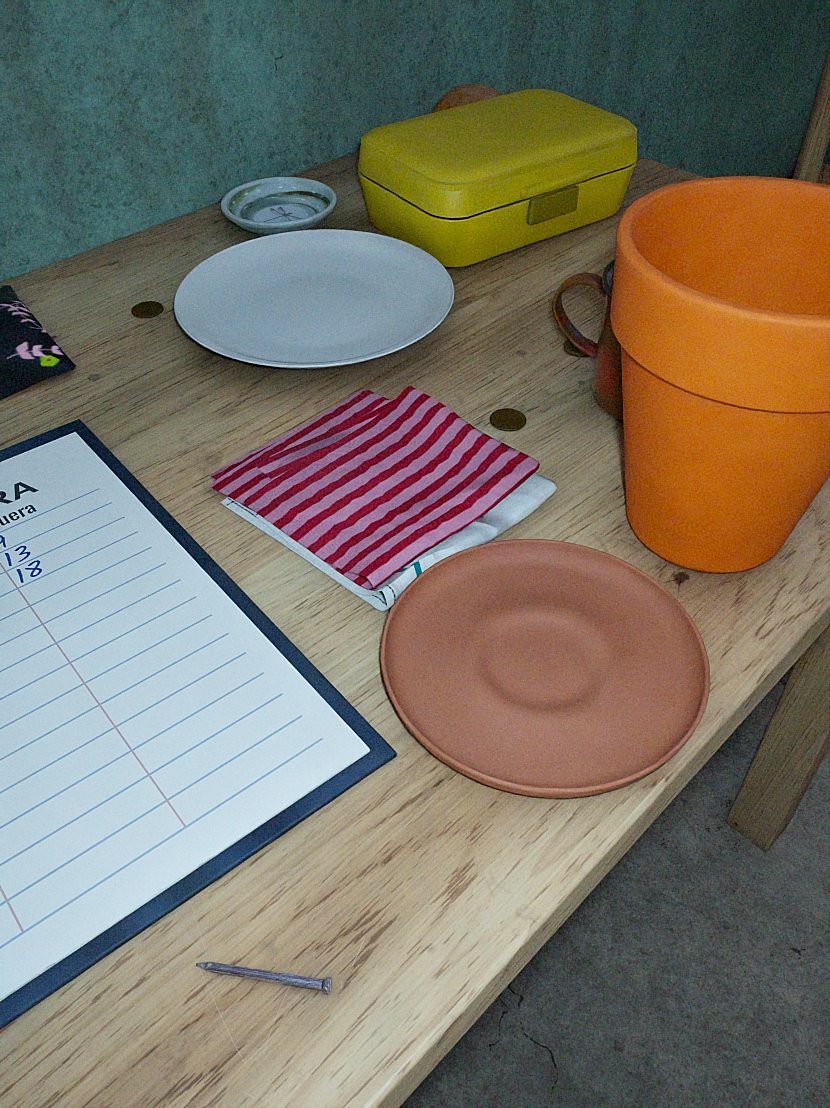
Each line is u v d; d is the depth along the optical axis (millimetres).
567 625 445
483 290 697
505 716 405
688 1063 986
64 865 357
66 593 463
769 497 422
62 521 502
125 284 708
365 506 504
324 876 359
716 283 465
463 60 951
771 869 1145
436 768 394
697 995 1037
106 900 347
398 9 860
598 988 1043
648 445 433
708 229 449
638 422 433
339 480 521
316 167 873
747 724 1303
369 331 643
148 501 517
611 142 732
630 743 398
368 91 882
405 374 614
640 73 1182
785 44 1414
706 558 462
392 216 739
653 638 441
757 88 1418
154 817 372
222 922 346
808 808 1206
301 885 356
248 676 424
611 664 425
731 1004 1030
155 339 649
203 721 406
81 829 368
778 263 455
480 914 347
